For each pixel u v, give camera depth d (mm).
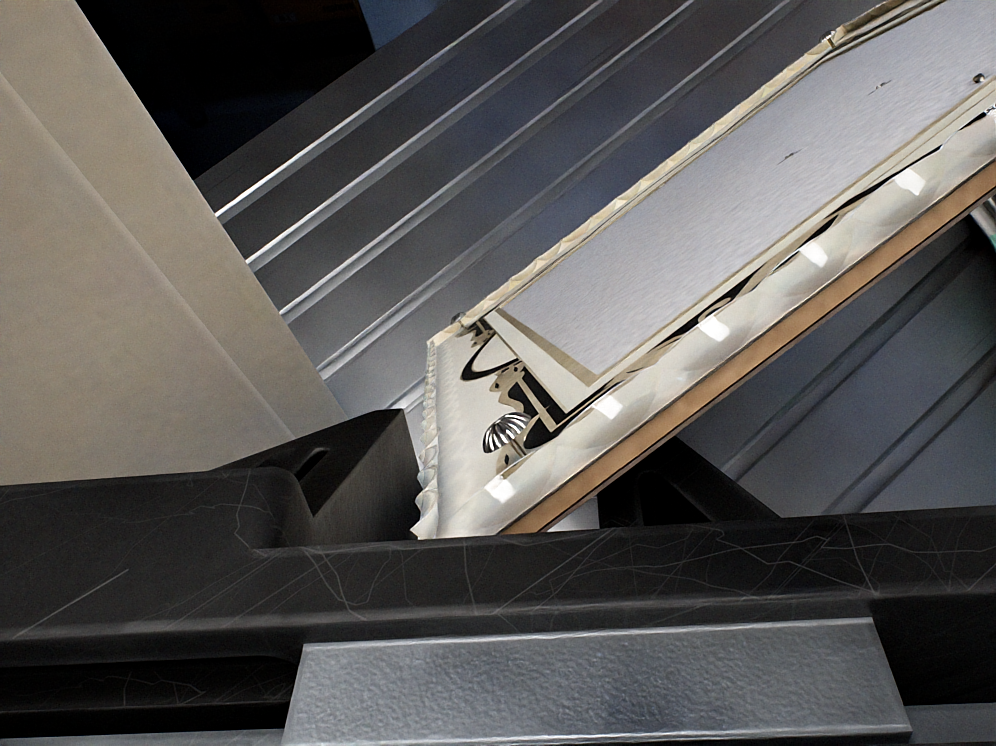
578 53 520
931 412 384
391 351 441
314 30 1058
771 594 56
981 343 390
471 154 496
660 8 527
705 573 58
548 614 58
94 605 63
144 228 230
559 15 539
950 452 369
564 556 61
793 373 398
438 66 547
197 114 918
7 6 173
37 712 69
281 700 66
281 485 71
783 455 381
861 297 411
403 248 471
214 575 64
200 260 248
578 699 55
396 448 112
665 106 499
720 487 98
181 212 233
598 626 59
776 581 57
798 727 52
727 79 491
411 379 431
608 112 494
